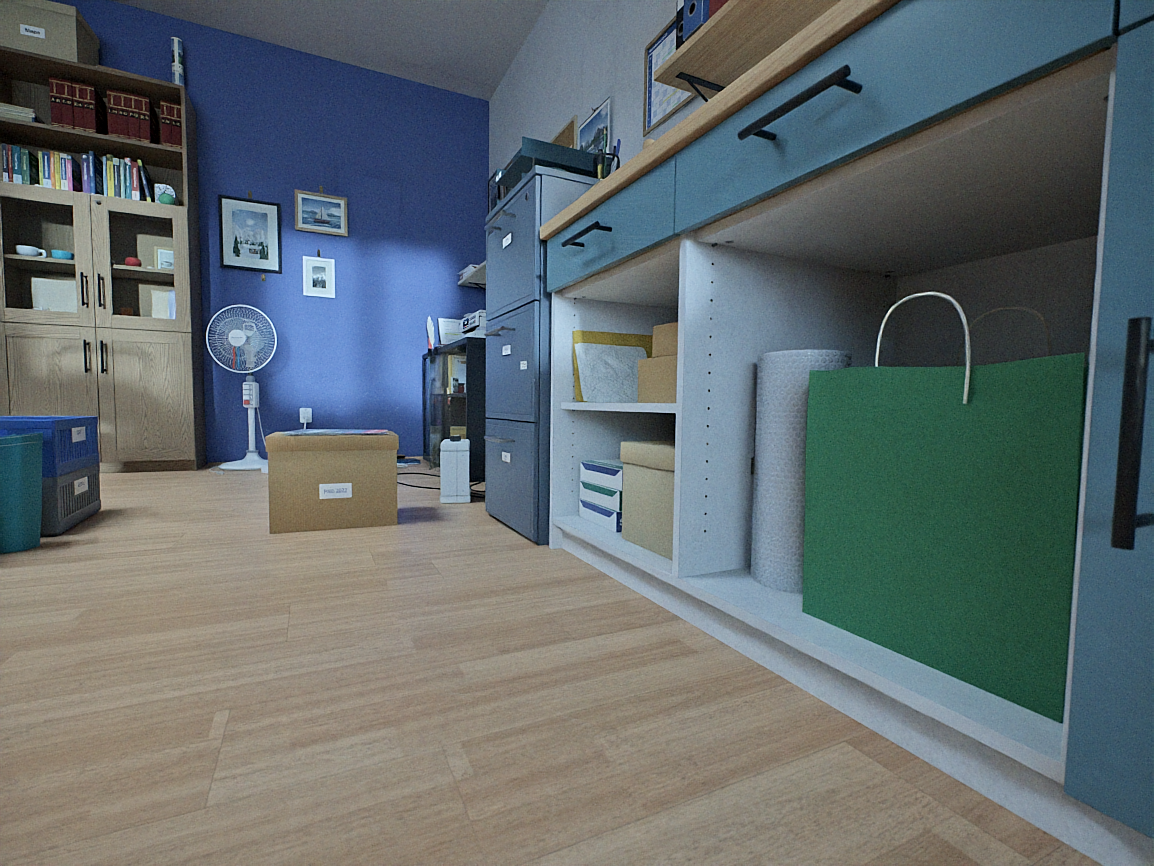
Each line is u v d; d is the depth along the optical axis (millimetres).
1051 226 854
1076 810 496
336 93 3498
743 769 601
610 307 1532
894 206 779
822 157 670
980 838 509
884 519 709
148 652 857
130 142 2824
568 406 1440
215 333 3293
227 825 512
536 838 501
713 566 1019
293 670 807
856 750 637
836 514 769
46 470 1536
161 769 587
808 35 667
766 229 888
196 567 1293
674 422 1654
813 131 681
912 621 679
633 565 1176
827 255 1035
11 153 2683
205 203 3231
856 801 554
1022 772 534
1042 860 485
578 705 724
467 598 1113
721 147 832
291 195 3423
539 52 3077
